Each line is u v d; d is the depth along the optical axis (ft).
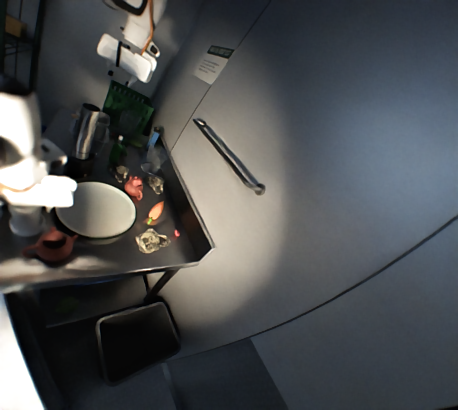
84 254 1.252
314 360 1.217
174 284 2.621
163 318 2.530
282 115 1.611
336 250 1.178
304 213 1.389
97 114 1.452
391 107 0.973
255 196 1.749
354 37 1.140
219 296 1.931
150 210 2.189
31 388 0.695
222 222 2.023
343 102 1.212
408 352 0.814
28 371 0.741
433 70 0.788
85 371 2.050
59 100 3.320
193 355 2.317
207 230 2.188
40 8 2.006
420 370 0.745
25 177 0.669
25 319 1.787
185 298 2.387
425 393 0.693
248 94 1.957
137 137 3.406
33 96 0.504
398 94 0.940
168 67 4.106
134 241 1.699
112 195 1.887
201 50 2.986
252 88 1.921
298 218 1.420
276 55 1.713
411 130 0.890
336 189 1.226
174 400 2.449
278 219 1.549
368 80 1.077
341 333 1.127
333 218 1.222
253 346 1.642
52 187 0.882
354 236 1.103
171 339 2.328
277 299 1.448
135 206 1.982
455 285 0.721
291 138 1.529
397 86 0.942
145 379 2.468
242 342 1.745
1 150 0.467
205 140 2.434
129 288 2.819
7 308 0.878
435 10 0.744
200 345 2.072
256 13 2.017
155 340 2.663
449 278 0.748
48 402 1.365
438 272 0.792
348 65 1.181
